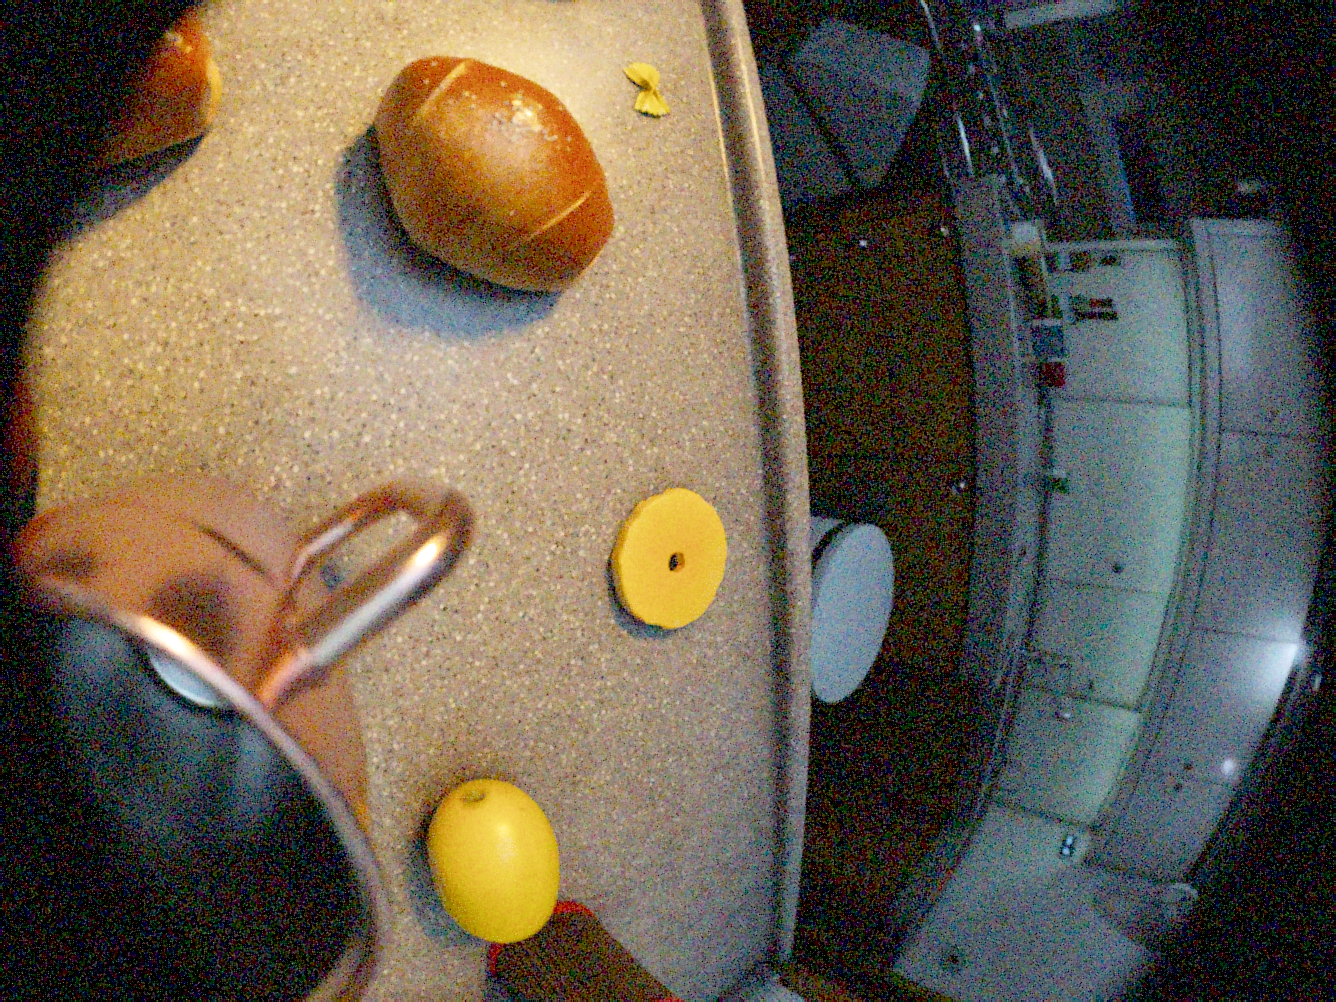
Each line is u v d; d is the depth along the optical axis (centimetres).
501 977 19.0
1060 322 99.2
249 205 11.9
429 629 18.8
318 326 14.8
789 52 78.5
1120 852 103.6
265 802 8.6
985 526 91.5
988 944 102.6
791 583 32.1
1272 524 66.4
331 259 14.7
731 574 30.8
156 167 8.7
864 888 119.5
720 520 29.8
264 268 12.9
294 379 14.4
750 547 31.8
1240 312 65.9
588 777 24.7
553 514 22.5
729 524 30.3
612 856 26.2
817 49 76.5
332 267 14.8
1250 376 67.4
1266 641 67.5
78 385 8.1
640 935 28.5
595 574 24.2
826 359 115.4
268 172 12.1
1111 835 108.0
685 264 26.4
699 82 25.8
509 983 18.4
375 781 16.9
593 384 23.3
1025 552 113.6
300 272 13.9
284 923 5.4
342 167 14.1
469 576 19.9
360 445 16.5
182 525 5.6
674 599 26.4
